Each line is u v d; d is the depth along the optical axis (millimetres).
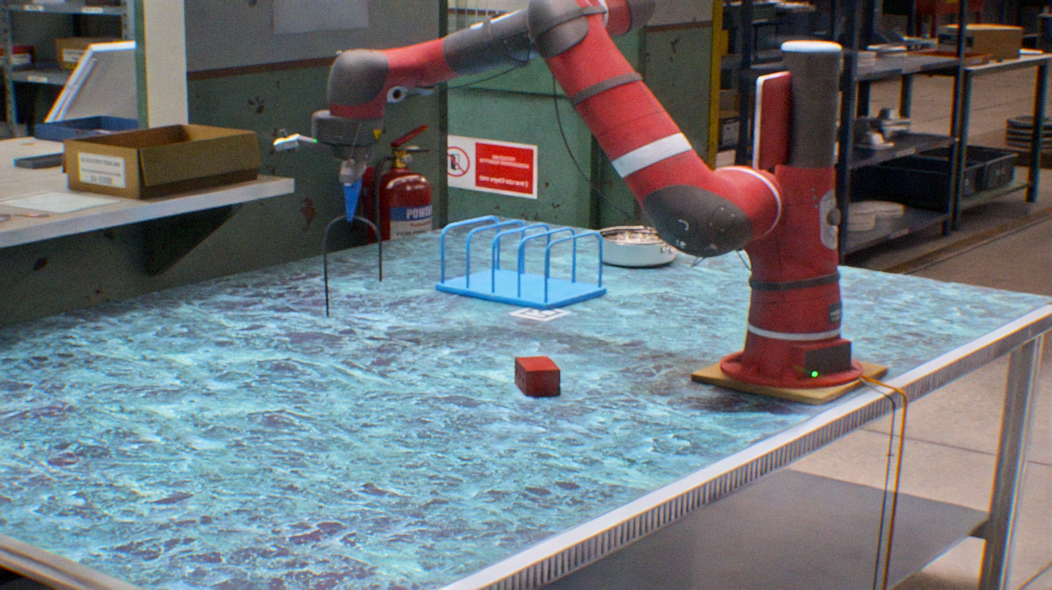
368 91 2569
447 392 2448
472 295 3023
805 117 2361
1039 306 2984
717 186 2287
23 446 2183
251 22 3569
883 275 3224
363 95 2570
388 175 3866
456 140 5236
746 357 2501
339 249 3945
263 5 3585
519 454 2176
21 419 2298
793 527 3148
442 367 2579
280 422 2301
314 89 3765
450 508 1980
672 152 2274
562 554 1870
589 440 2234
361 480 2074
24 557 1882
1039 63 7427
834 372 2469
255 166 3294
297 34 3685
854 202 7102
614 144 2287
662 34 4832
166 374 2528
